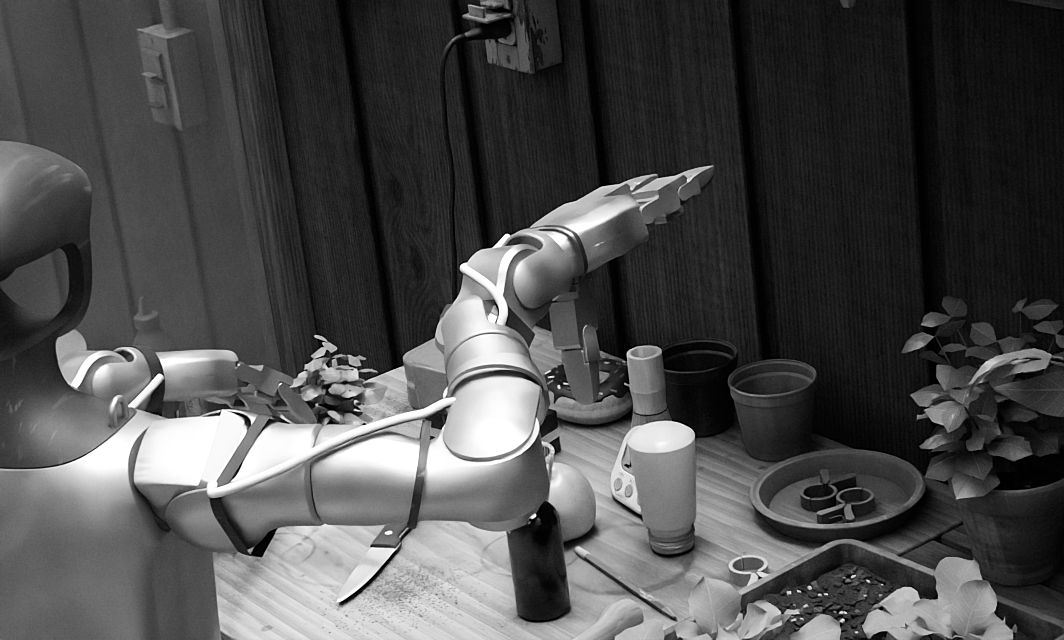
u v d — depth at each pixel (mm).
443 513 1643
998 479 1984
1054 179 2032
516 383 1678
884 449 2312
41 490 1666
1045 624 1870
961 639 1860
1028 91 2023
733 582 2087
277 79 2991
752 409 2266
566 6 2484
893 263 2219
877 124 2177
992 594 1848
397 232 2883
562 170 2581
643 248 2512
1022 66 2020
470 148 2709
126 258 3518
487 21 2465
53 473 1664
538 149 2603
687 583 2096
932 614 1863
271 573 2200
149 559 1683
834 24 2180
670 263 2484
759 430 2274
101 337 3648
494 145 2666
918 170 2161
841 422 2349
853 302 2279
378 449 1647
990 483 1971
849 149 2216
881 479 2221
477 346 1722
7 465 1673
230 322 3300
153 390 2051
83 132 3470
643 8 2386
